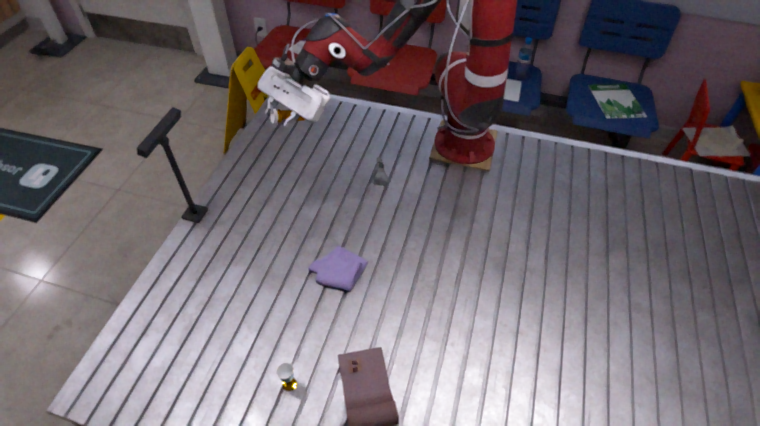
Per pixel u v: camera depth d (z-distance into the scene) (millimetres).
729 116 2617
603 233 1484
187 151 2849
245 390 1167
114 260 2347
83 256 2360
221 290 1347
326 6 2835
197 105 3130
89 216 2525
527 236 1490
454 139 1649
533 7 2603
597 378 1190
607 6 2417
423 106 3133
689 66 2587
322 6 2955
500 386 1178
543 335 1265
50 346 2054
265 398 1155
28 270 2304
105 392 1165
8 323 2121
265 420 1122
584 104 2464
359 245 1450
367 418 1079
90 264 2330
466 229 1491
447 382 1184
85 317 2147
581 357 1226
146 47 3578
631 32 2462
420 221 1511
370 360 1218
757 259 1422
